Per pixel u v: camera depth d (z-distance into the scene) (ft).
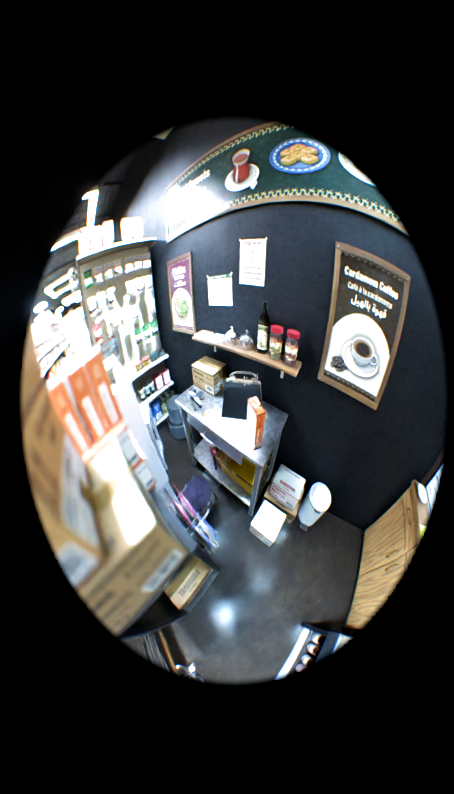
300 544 3.615
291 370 2.835
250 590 2.825
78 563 0.230
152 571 0.710
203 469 5.771
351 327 2.087
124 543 0.519
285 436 4.281
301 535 3.818
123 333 4.827
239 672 1.012
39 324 2.932
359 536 3.142
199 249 3.451
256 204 2.044
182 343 5.785
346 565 2.651
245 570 3.261
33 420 0.208
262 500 4.864
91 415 0.900
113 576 0.402
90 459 0.852
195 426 4.140
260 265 2.763
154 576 0.742
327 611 1.856
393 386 1.770
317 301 2.372
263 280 2.888
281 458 4.745
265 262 2.668
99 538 0.442
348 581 2.250
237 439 3.309
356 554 2.754
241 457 3.257
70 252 5.947
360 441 2.696
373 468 2.571
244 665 1.177
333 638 0.694
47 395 0.392
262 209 2.083
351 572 2.411
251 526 3.837
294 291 2.588
